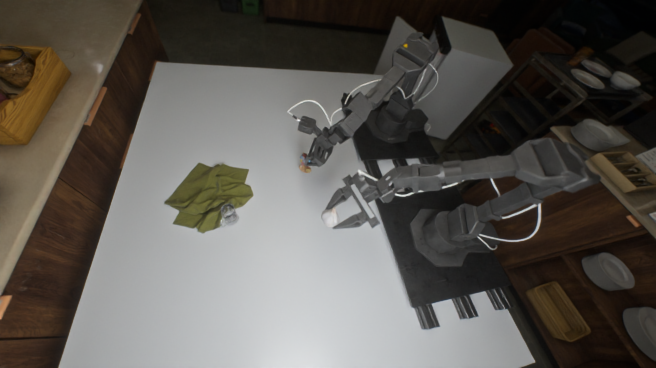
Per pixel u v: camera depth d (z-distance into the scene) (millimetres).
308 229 788
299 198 847
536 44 2632
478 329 710
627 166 1179
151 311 591
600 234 1142
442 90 2007
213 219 733
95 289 595
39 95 712
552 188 489
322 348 613
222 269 674
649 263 1178
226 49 2656
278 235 758
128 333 561
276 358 585
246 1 3059
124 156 1006
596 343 1389
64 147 683
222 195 790
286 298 662
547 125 1338
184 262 666
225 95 1073
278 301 655
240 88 1118
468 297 718
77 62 878
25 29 925
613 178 1104
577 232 1226
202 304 619
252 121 1014
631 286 1164
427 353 651
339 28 3409
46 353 607
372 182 523
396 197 871
